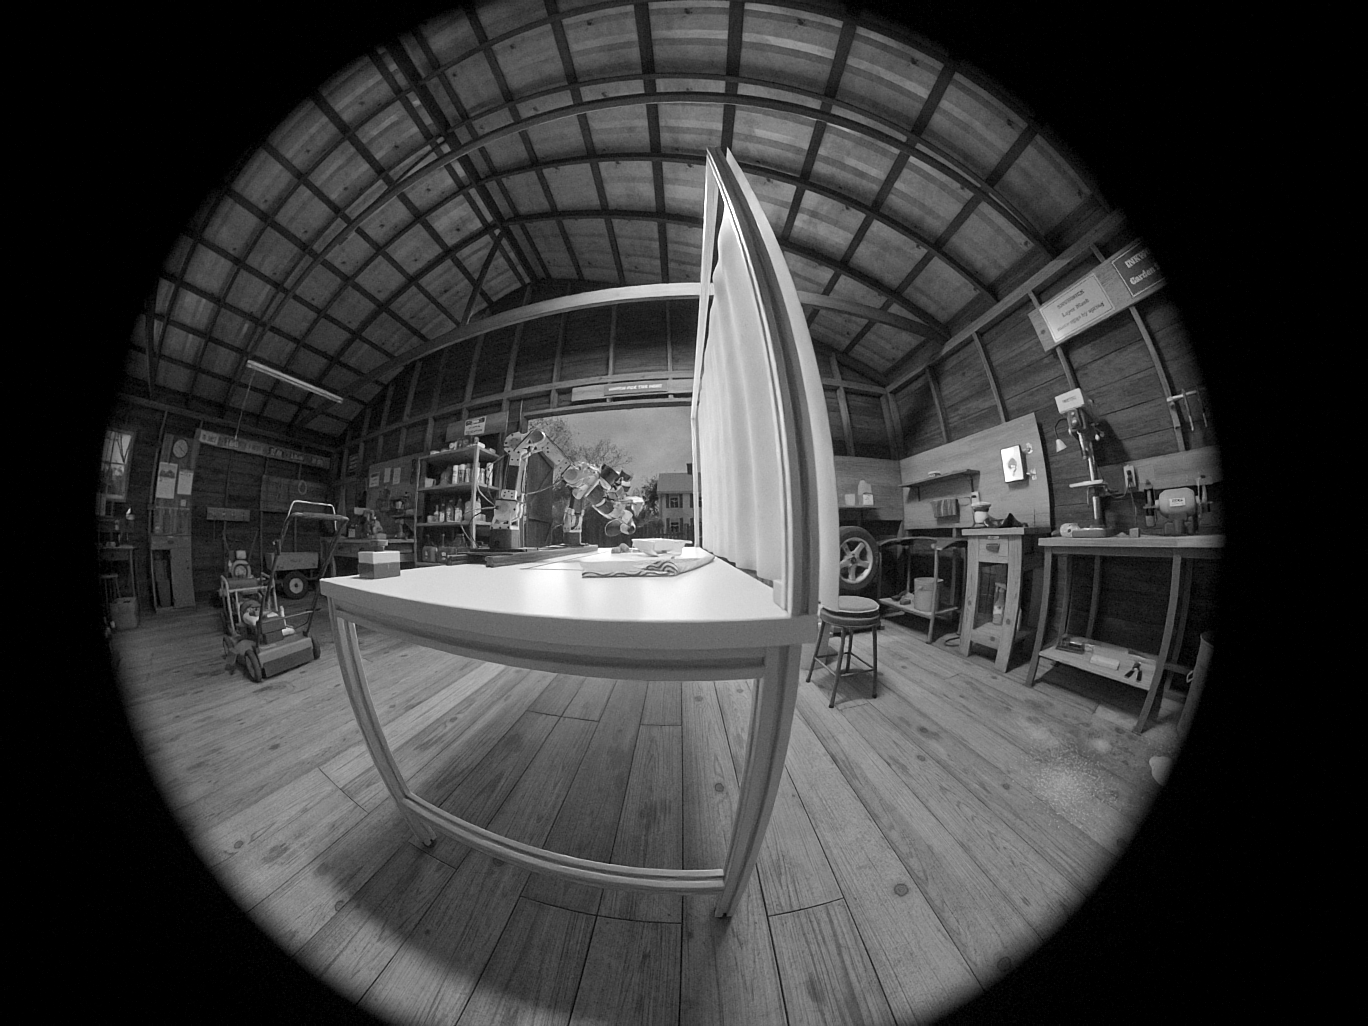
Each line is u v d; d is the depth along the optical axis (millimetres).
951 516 1576
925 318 1266
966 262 664
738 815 263
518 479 826
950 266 740
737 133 608
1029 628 744
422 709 890
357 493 2596
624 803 608
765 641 235
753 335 448
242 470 1117
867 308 1345
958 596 1524
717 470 1015
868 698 1000
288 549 1983
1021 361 700
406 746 632
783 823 481
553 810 549
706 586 406
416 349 1586
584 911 244
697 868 377
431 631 275
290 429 1798
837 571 233
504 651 273
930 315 1261
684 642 241
